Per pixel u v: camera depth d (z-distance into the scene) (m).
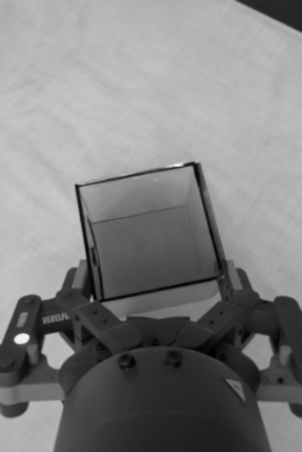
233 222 0.347
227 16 0.410
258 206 0.350
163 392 0.135
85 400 0.144
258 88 0.385
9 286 0.333
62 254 0.340
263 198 0.353
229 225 0.346
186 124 0.375
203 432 0.123
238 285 0.244
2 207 0.353
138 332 0.191
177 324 0.211
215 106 0.380
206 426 0.125
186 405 0.131
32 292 0.331
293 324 0.210
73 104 0.382
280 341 0.212
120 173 0.361
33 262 0.339
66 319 0.233
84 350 0.193
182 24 0.408
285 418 0.302
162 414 0.127
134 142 0.370
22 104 0.383
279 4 0.625
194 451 0.117
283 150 0.366
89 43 0.402
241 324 0.218
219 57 0.396
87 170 0.362
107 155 0.366
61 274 0.335
